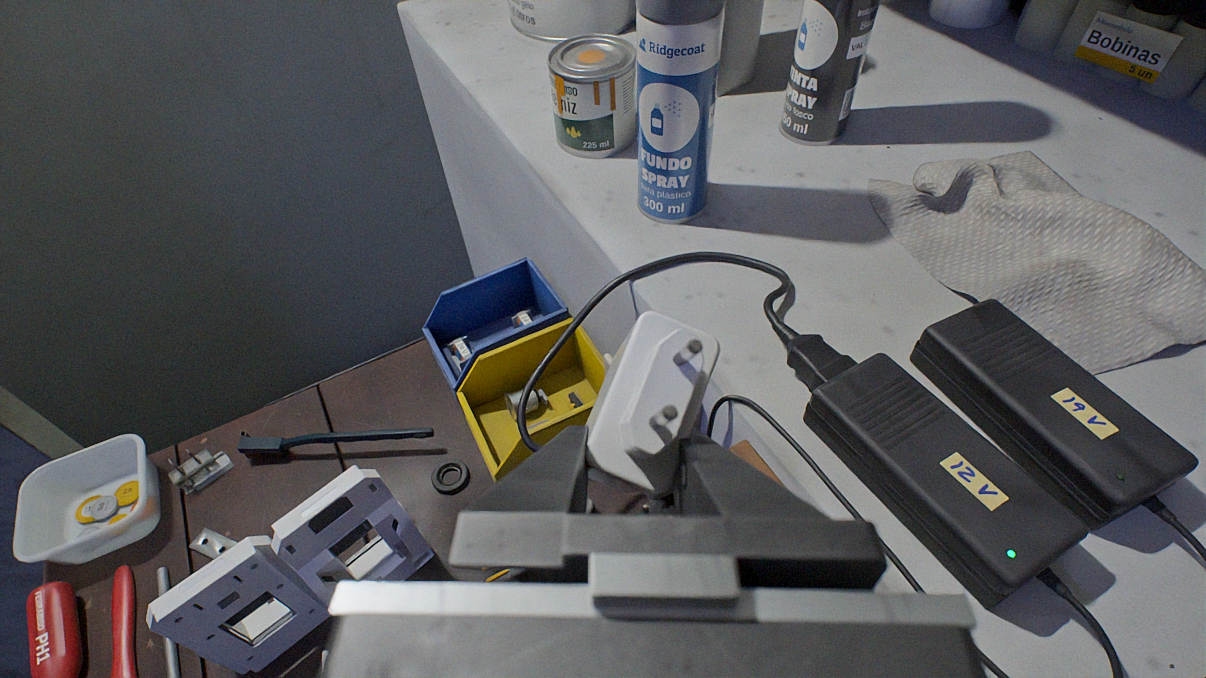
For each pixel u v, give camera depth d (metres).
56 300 0.846
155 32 0.704
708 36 0.392
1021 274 0.426
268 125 0.823
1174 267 0.408
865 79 0.613
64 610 0.502
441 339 0.675
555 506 0.115
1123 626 0.298
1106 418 0.330
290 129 0.839
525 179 0.600
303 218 0.931
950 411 0.339
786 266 0.461
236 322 0.995
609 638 0.096
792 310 0.434
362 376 0.663
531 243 0.681
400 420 0.625
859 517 0.336
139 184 0.799
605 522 0.105
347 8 0.776
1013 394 0.342
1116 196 0.484
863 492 0.348
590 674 0.093
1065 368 0.351
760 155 0.548
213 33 0.730
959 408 0.377
